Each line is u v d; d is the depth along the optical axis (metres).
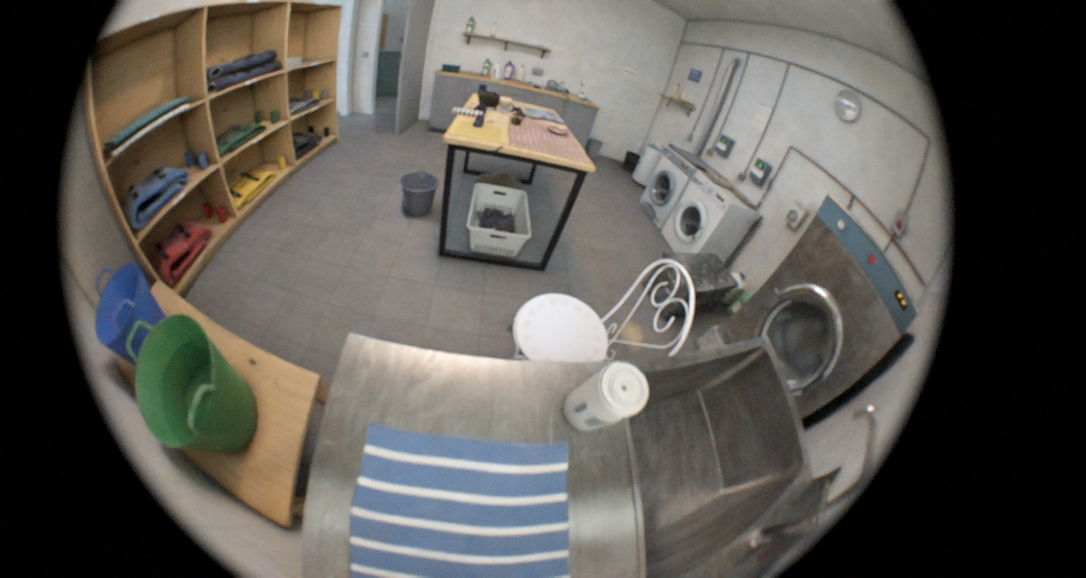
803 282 0.753
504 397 0.332
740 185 2.089
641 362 0.412
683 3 2.197
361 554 0.083
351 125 3.321
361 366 0.314
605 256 2.110
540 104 3.298
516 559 0.123
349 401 0.265
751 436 0.348
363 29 2.929
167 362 0.199
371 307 1.295
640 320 1.609
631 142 4.178
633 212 2.890
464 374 0.350
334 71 2.257
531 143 1.382
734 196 1.868
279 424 0.398
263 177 1.665
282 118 1.730
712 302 1.692
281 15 1.135
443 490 0.201
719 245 1.991
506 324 1.423
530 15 2.969
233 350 0.486
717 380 0.587
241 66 0.976
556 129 1.729
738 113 2.069
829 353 0.432
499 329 1.388
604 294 1.757
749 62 1.747
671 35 2.930
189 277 0.805
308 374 0.567
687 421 0.556
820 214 0.685
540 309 1.033
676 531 0.204
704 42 2.452
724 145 2.241
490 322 1.413
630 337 1.481
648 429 0.545
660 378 0.444
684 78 3.021
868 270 0.323
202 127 0.849
